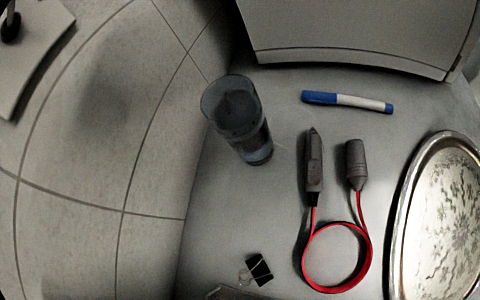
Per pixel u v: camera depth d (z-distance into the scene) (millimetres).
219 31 249
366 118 183
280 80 248
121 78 107
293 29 179
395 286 91
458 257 59
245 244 173
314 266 142
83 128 82
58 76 53
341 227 149
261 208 184
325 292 117
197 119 224
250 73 274
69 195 70
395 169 149
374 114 181
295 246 157
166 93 163
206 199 208
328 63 235
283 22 172
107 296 78
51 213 53
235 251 173
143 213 140
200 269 174
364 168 143
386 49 152
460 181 96
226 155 224
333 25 155
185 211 206
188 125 206
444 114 135
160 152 164
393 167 150
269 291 144
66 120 67
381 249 123
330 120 198
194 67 203
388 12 103
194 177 225
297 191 179
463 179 93
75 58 62
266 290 145
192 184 221
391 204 137
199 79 218
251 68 279
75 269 59
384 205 140
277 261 156
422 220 112
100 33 74
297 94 228
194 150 222
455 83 132
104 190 101
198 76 215
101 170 99
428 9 60
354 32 153
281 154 202
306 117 210
